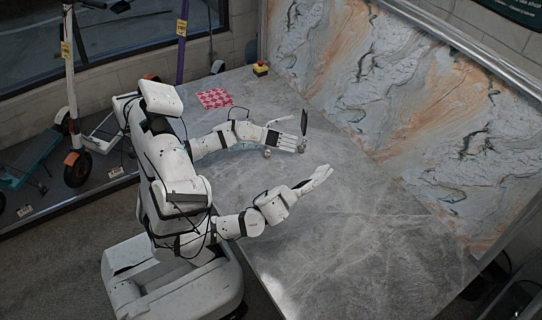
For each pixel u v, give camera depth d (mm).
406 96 1300
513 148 988
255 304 1809
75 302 1744
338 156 1610
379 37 1306
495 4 1388
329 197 1438
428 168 1334
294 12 1709
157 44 2697
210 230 1091
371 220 1367
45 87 2333
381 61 1343
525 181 983
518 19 1330
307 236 1303
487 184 1121
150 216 899
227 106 1839
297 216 1364
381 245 1290
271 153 1605
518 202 1028
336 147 1652
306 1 1598
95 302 1758
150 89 898
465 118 1113
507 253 1811
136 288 1501
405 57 1237
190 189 875
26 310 1679
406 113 1330
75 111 1866
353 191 1466
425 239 1315
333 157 1604
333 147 1651
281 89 1970
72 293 1777
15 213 1989
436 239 1316
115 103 1093
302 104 1880
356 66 1473
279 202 1115
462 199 1240
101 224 2102
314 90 1805
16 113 2281
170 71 2847
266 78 2042
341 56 1531
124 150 2415
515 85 877
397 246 1289
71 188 2159
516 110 937
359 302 1135
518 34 1359
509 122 972
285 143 1529
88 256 1945
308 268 1213
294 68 1894
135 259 1552
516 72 865
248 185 1464
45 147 2203
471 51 973
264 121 1765
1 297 1719
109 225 2101
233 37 2989
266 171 1524
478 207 1186
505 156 1024
